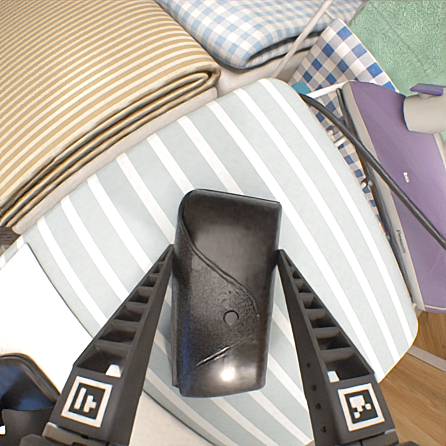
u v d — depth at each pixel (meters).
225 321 0.120
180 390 0.127
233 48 0.458
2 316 0.126
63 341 0.135
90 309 0.143
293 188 0.171
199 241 0.127
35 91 0.364
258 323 0.131
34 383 0.117
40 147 0.364
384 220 0.197
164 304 0.152
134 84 0.403
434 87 0.110
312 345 0.076
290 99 0.175
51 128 0.369
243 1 0.424
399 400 0.686
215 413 0.154
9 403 0.110
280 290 0.166
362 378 0.060
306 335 0.084
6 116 0.349
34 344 0.130
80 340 0.138
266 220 0.138
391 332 0.185
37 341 0.131
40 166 0.368
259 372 0.132
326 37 0.317
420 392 0.640
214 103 0.165
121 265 0.148
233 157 0.164
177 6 0.439
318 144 0.177
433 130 0.125
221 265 0.128
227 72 0.565
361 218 0.181
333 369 0.081
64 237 0.142
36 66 0.364
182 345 0.121
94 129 0.403
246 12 0.419
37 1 0.355
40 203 0.475
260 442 0.158
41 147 0.365
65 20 0.376
